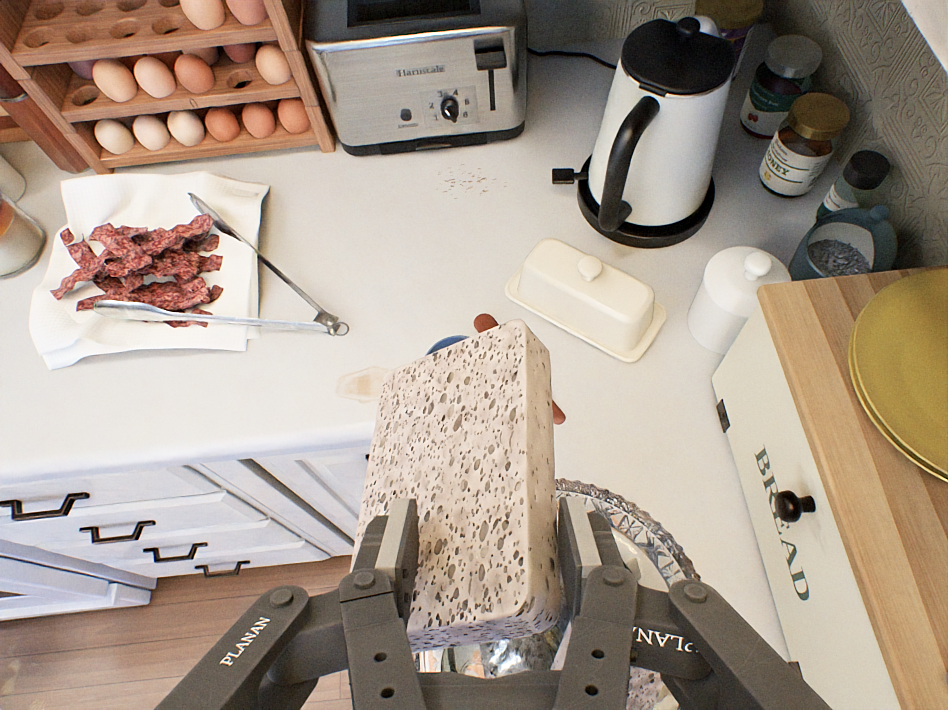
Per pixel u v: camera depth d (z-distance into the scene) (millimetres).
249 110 848
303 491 1002
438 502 203
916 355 476
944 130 651
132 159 879
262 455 725
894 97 720
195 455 709
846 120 717
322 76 765
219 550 1252
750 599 597
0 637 1496
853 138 804
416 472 217
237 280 771
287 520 1117
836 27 815
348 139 852
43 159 928
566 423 691
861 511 443
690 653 140
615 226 720
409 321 762
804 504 486
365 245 820
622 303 682
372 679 113
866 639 434
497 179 860
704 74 615
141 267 733
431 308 769
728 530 628
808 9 875
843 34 802
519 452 196
